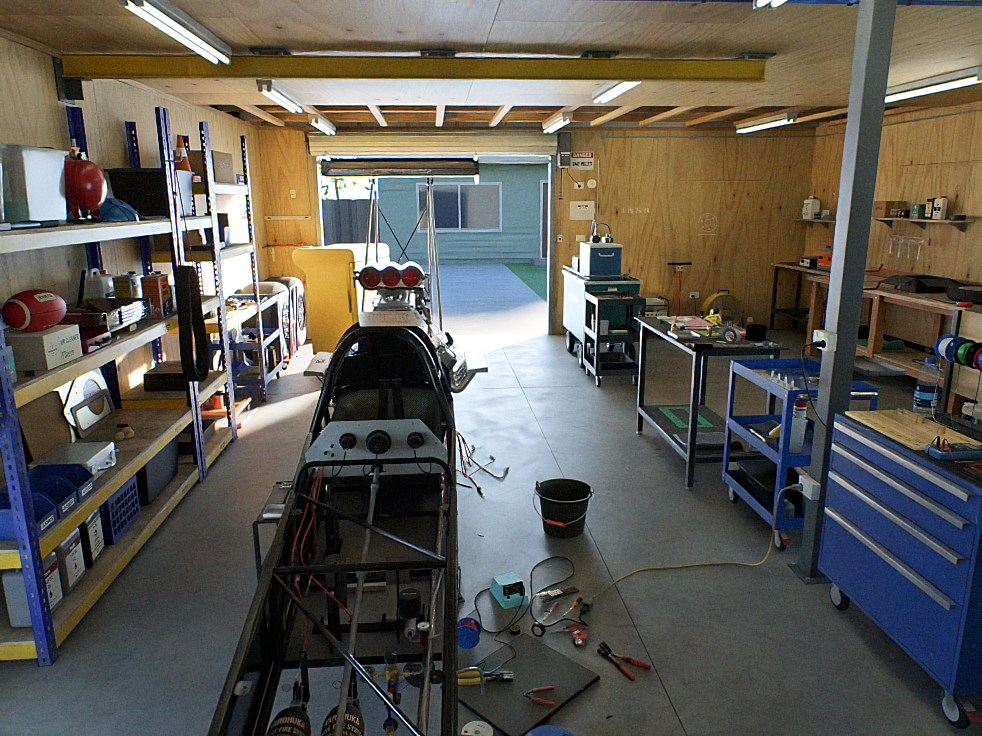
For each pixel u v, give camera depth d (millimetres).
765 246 9332
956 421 2822
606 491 4350
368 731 2400
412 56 4089
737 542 3696
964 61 4447
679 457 4911
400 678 2664
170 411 4354
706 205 9144
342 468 2799
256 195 8366
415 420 2776
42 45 3765
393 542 3018
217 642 2889
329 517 2941
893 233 7558
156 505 3933
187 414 4336
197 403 4506
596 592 3236
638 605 3131
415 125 8712
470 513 4058
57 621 2852
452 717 1565
